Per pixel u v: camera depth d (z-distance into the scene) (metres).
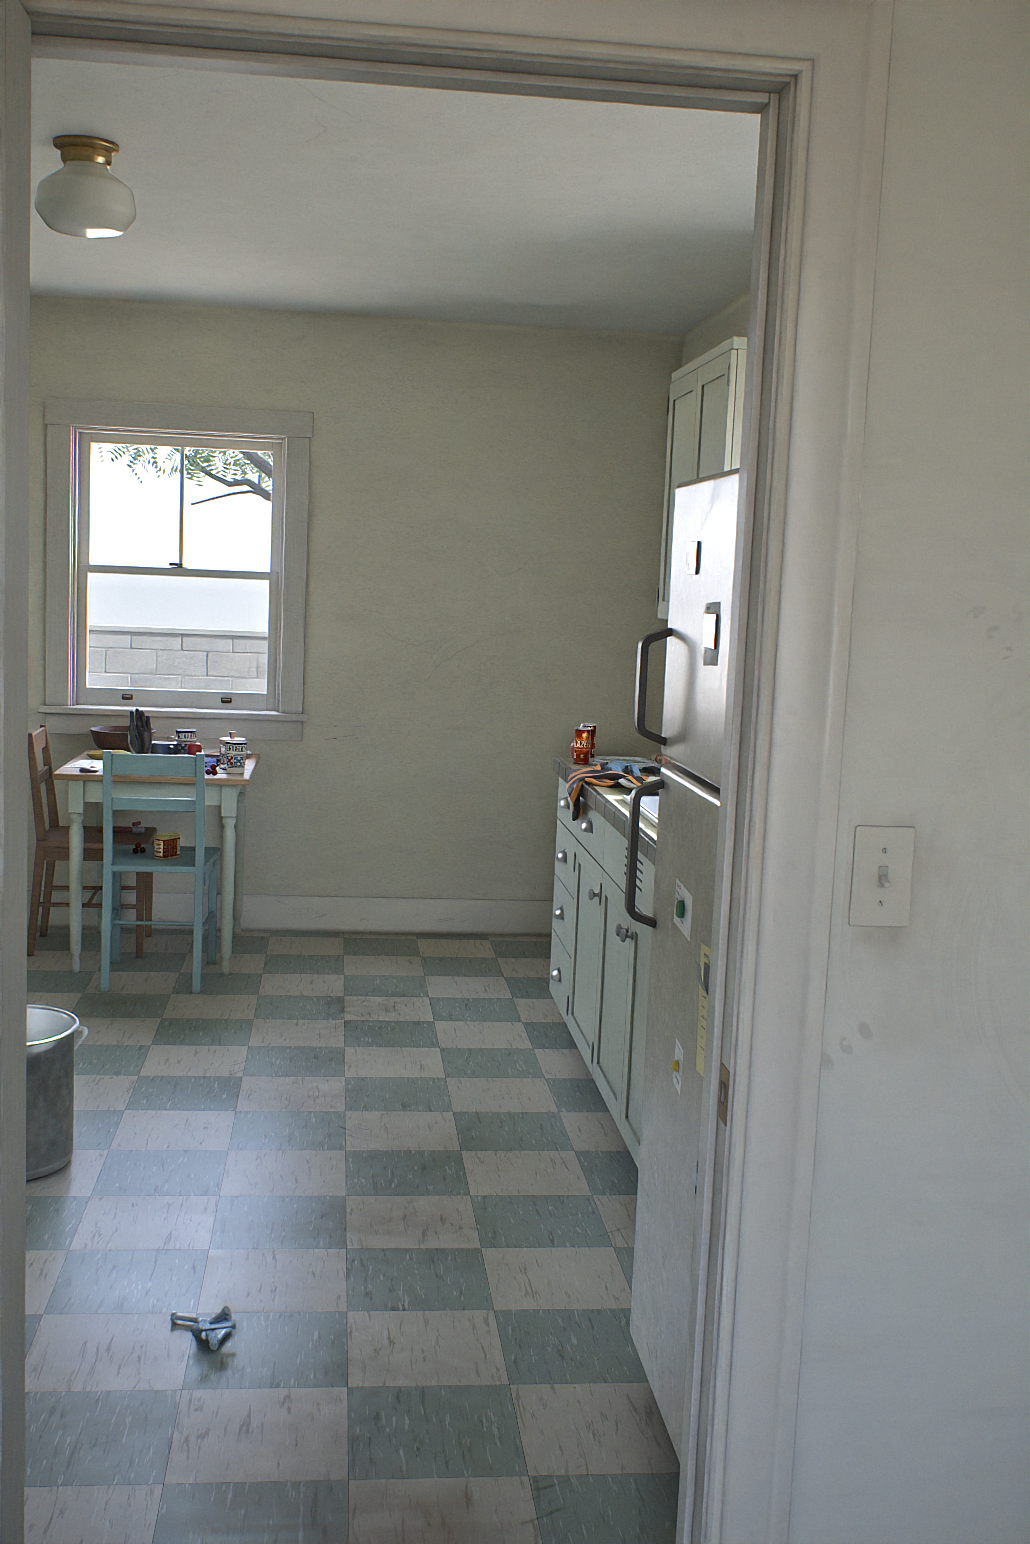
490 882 6.712
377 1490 2.614
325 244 4.993
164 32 1.573
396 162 3.960
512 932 6.732
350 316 6.342
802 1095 1.767
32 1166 3.839
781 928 1.744
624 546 6.592
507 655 6.596
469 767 6.639
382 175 4.095
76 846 5.742
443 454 6.462
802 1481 1.847
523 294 5.720
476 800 6.660
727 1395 1.810
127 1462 2.664
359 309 6.200
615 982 4.238
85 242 5.124
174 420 6.305
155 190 4.368
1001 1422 1.867
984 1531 1.883
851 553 1.693
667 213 4.378
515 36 1.595
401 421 6.427
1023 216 1.687
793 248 1.651
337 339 6.358
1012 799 1.769
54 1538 2.449
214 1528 2.492
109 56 1.621
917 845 1.763
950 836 1.766
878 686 1.735
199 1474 2.638
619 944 4.196
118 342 6.267
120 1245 3.509
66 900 6.507
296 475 6.389
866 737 1.741
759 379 1.717
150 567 6.440
